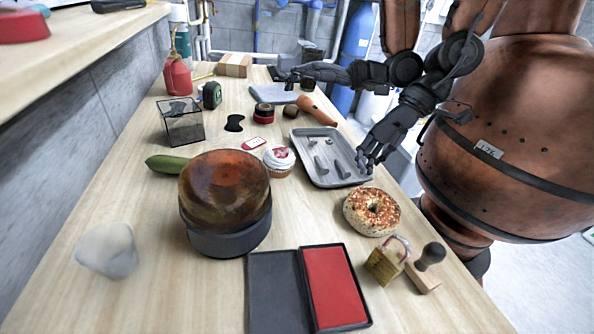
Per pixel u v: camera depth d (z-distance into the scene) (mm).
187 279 280
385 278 294
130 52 558
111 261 283
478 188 435
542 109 337
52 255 277
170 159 392
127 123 529
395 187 476
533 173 364
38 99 279
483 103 409
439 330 271
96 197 355
